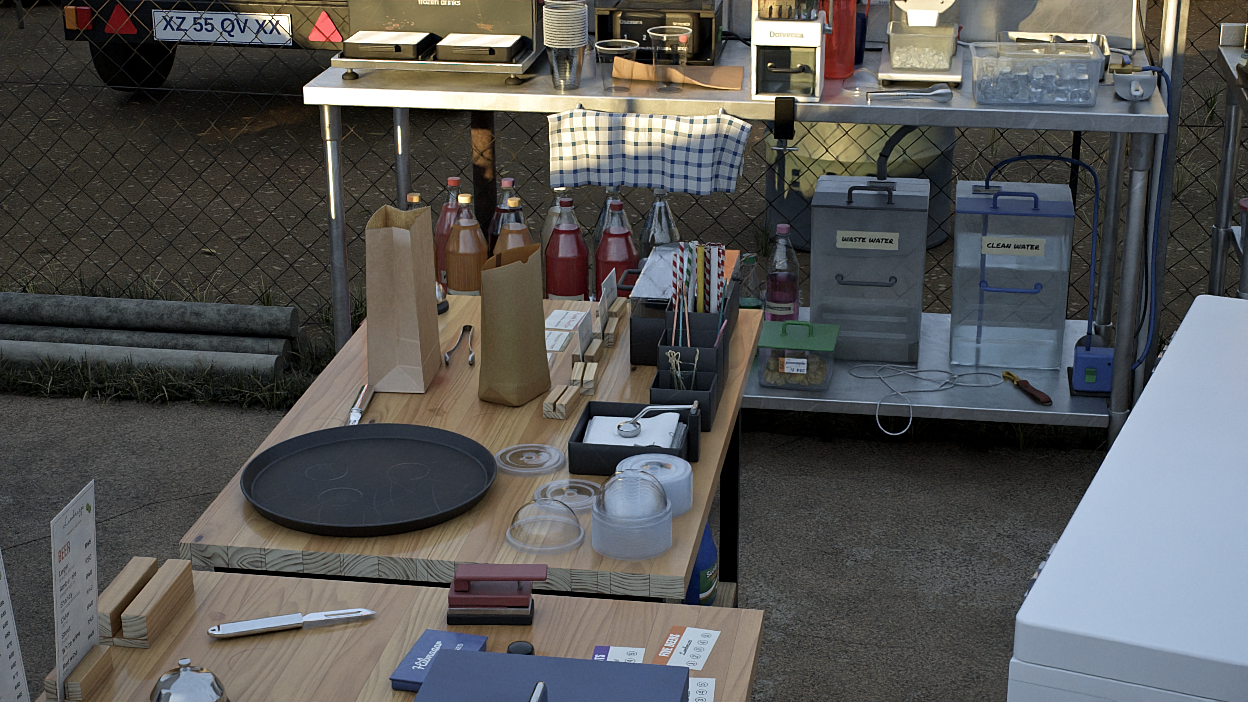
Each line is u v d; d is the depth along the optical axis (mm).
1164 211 4558
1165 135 4356
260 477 2631
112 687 2136
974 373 4553
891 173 5968
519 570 2261
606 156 4210
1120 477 2415
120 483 4487
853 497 4408
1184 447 2500
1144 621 2076
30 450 4662
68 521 2053
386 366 2922
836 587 4008
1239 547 2237
